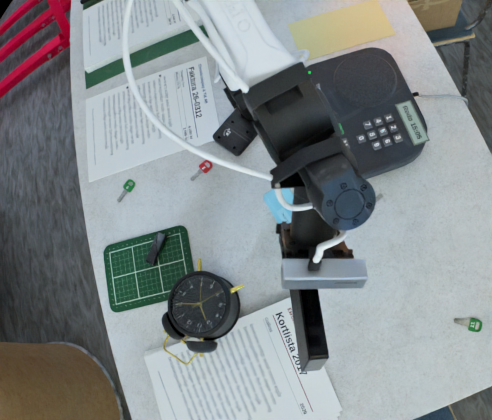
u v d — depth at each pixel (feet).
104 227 2.443
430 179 2.488
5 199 5.102
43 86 5.571
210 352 2.152
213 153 2.552
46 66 5.674
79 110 2.666
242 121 2.559
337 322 2.289
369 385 2.201
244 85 1.272
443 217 2.429
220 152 2.552
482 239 2.393
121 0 2.837
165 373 2.202
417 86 2.650
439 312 2.293
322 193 1.292
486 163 2.510
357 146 2.426
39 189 5.124
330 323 2.288
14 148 5.309
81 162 2.561
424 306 2.303
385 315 2.295
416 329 2.273
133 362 2.237
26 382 3.064
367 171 2.388
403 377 2.209
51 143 5.301
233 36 1.269
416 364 2.225
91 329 4.645
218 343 2.245
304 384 2.187
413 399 2.178
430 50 2.723
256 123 1.381
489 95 5.350
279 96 1.368
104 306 2.320
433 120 2.586
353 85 2.503
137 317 2.303
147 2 2.814
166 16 2.766
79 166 2.554
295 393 2.175
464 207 2.442
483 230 2.406
